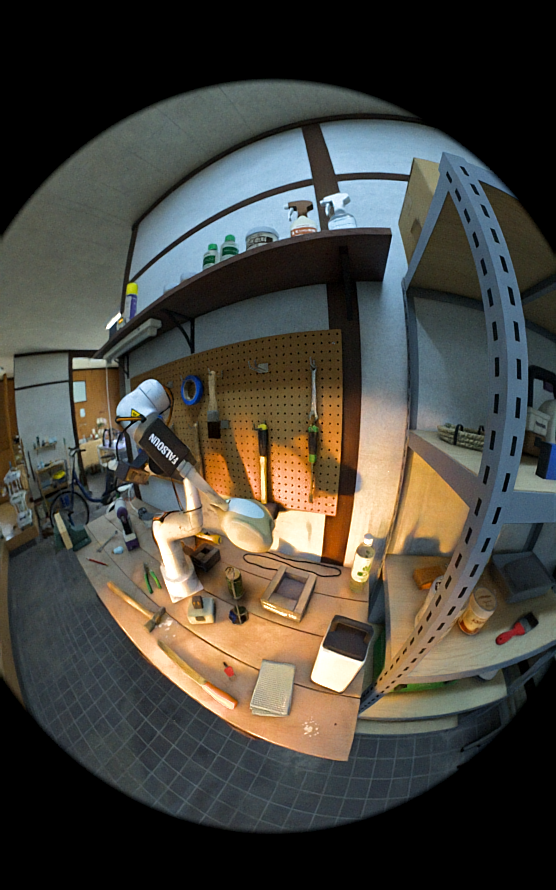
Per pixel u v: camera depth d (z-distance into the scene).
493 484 0.125
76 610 0.909
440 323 0.386
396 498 0.564
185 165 0.405
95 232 0.585
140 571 0.641
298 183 0.382
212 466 0.823
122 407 0.324
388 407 0.525
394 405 0.516
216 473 0.823
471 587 0.147
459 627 0.265
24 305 0.648
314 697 0.278
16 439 1.955
